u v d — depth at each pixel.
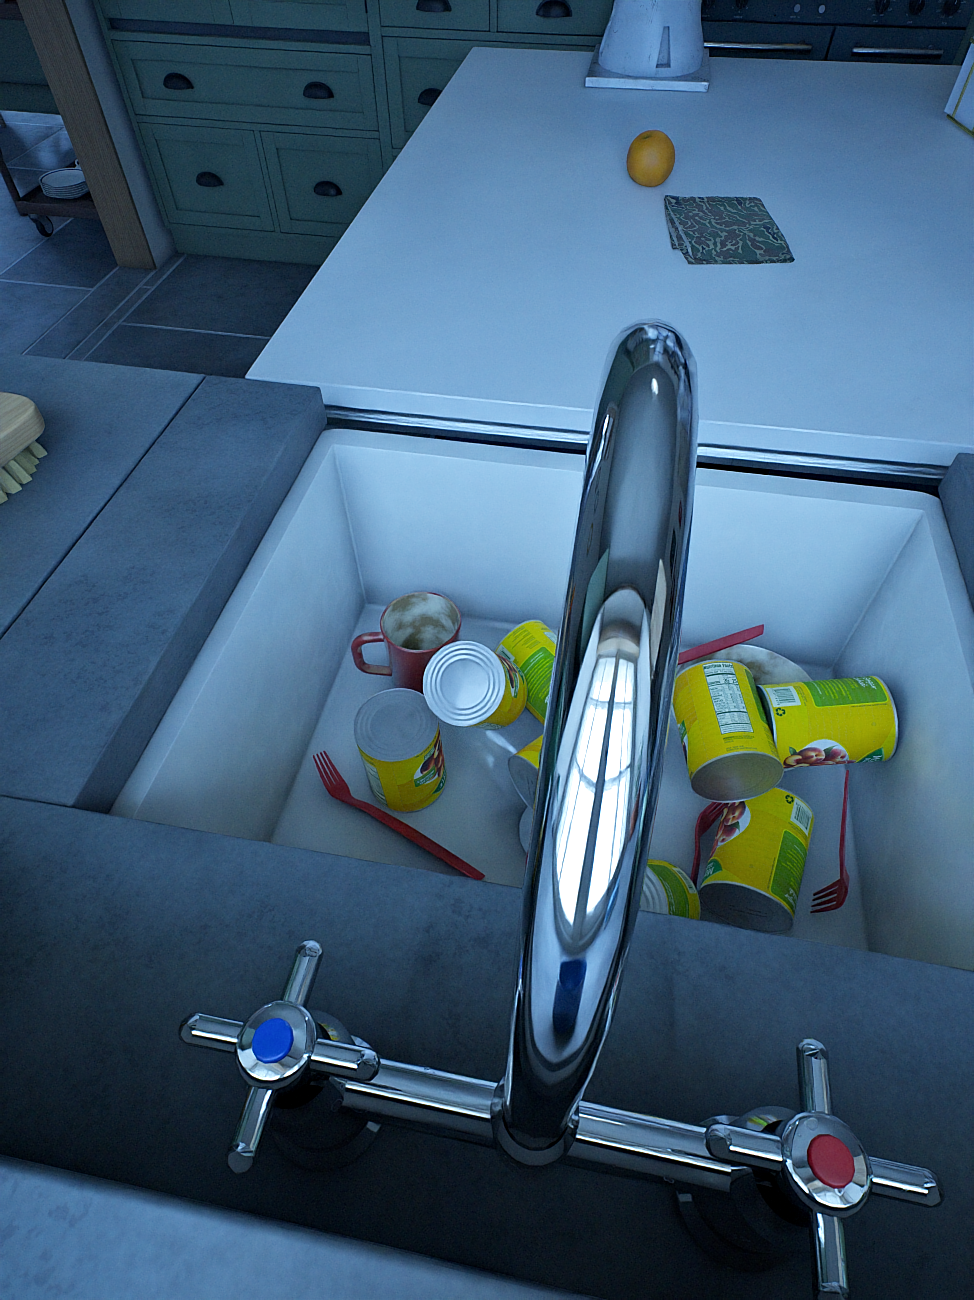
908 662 0.645
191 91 2.497
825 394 0.779
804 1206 0.230
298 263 2.895
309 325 0.871
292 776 0.736
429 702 0.670
